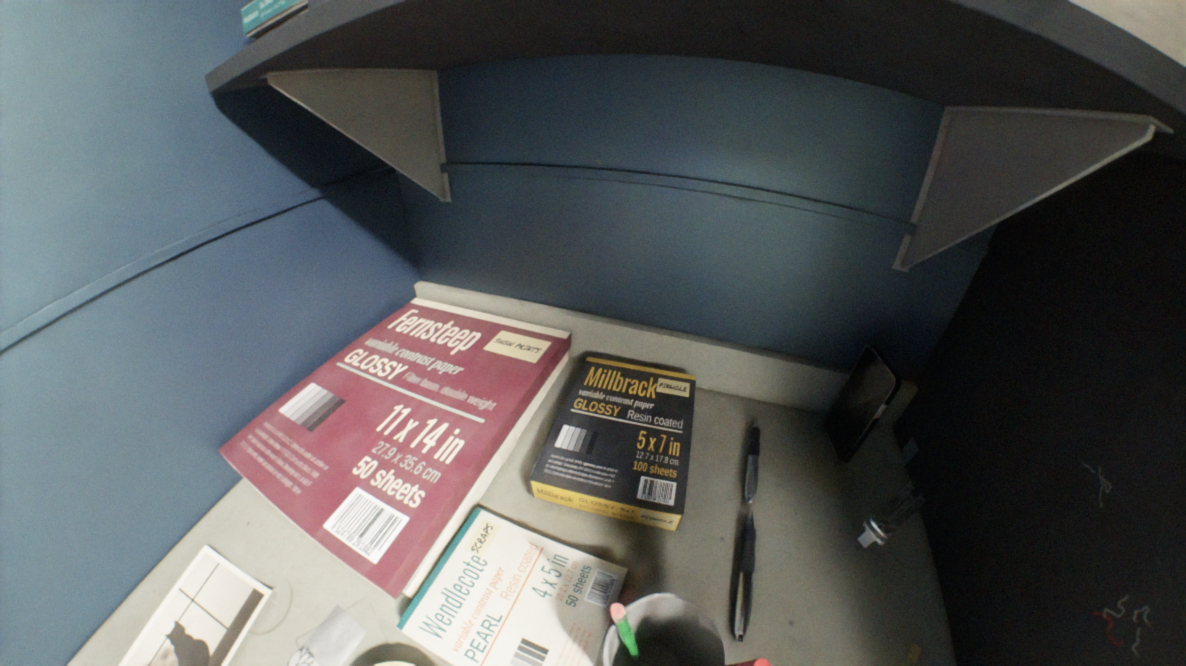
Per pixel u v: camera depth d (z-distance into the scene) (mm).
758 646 239
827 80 281
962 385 316
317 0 152
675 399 436
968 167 228
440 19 174
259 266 321
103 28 100
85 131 119
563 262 495
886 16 110
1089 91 81
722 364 484
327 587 249
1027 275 235
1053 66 81
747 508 356
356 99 302
